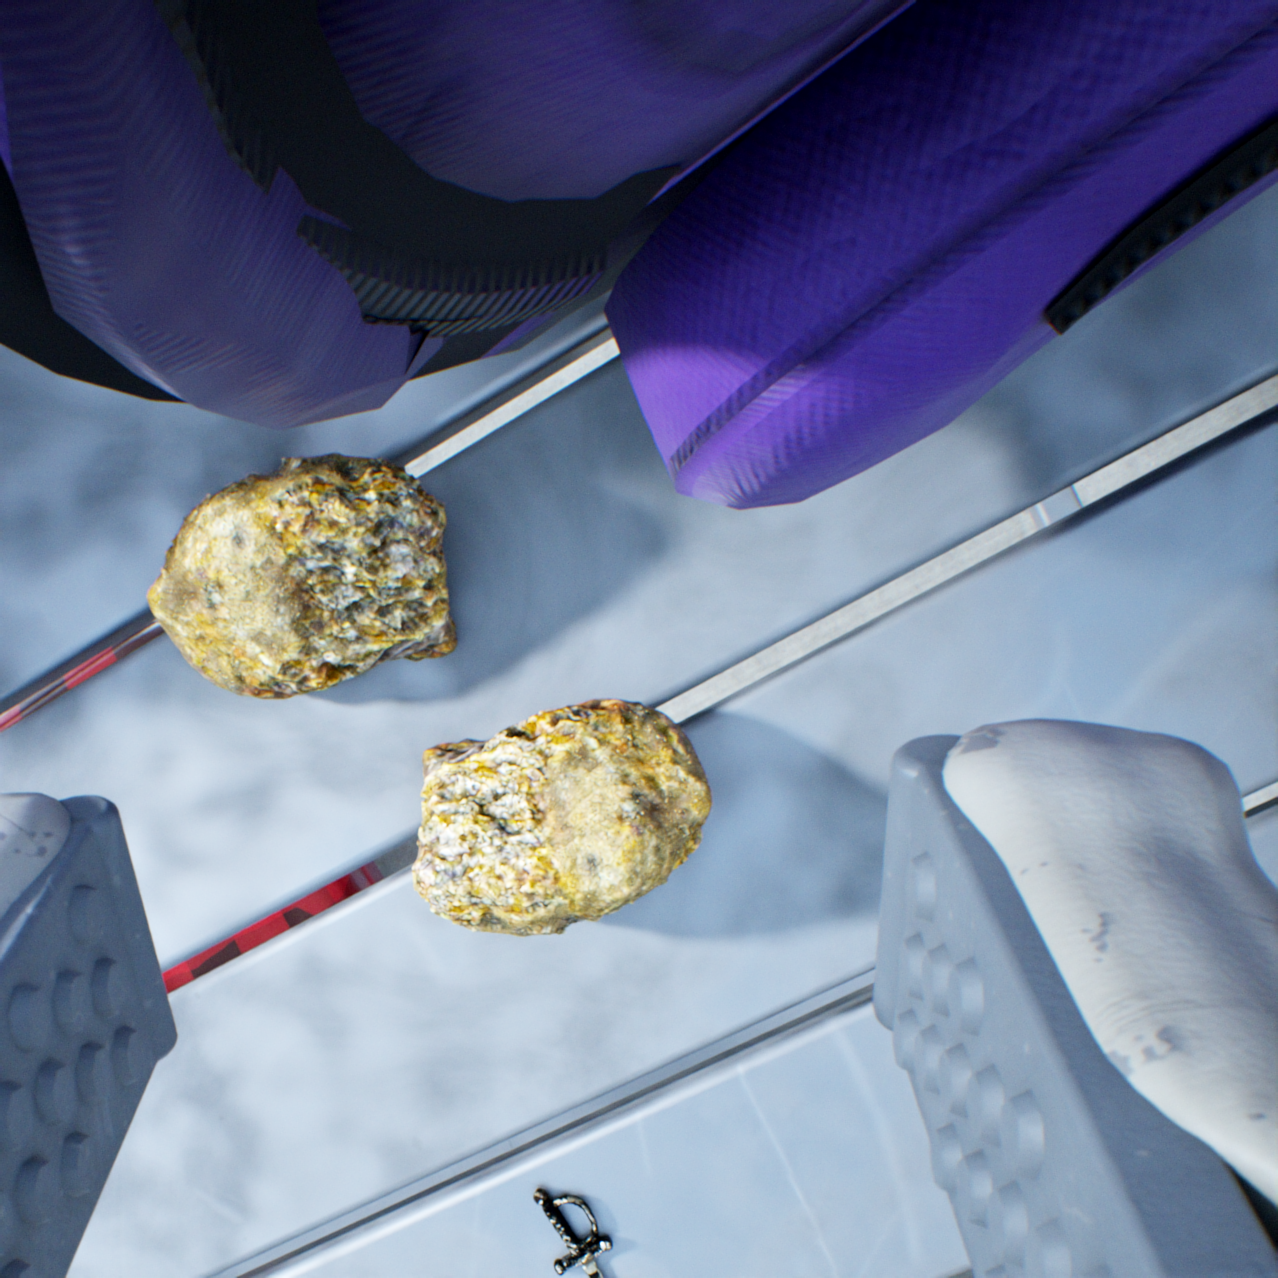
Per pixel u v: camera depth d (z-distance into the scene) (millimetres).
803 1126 312
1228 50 148
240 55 71
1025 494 276
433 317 122
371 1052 325
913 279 160
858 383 171
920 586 887
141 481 304
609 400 285
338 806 313
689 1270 324
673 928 307
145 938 77
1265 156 160
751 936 304
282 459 275
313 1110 331
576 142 109
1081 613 279
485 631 299
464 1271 334
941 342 165
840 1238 316
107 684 316
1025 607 281
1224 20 147
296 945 322
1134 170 155
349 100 82
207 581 274
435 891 285
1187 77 149
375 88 83
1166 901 53
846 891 299
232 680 295
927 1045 64
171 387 90
